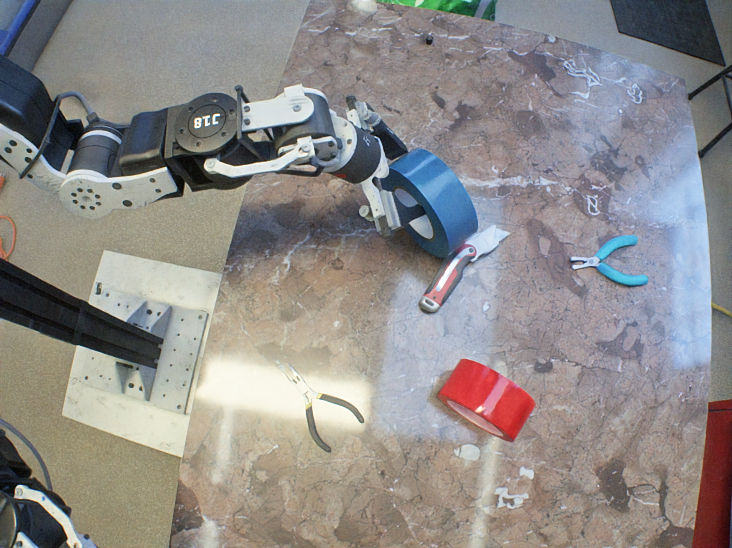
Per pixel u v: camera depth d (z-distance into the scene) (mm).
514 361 646
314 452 609
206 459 602
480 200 711
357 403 628
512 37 808
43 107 369
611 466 603
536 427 620
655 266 688
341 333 654
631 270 685
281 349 646
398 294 670
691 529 571
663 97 785
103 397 873
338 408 626
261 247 686
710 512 852
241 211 701
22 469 407
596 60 801
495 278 678
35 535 343
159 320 868
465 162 729
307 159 446
